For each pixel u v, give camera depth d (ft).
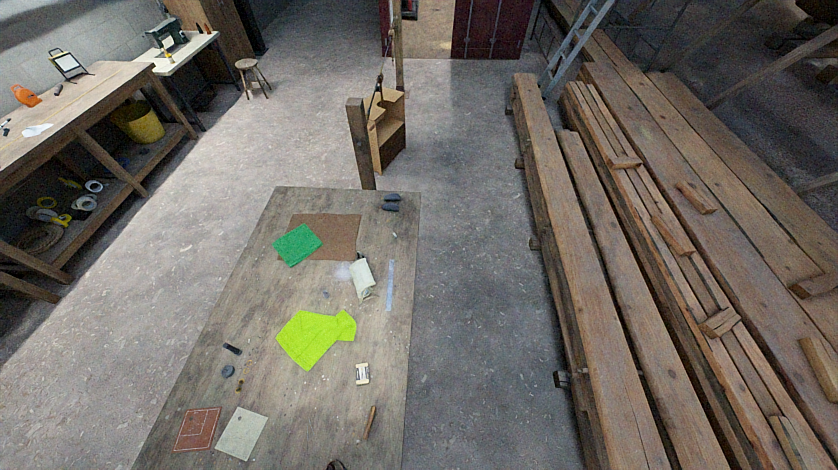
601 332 5.902
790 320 5.987
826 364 5.281
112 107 9.109
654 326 6.476
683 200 8.042
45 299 7.660
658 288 7.071
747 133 12.223
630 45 17.660
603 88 11.843
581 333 6.009
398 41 12.511
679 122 10.316
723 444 5.428
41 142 7.382
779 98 13.863
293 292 5.144
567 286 6.830
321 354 4.453
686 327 6.282
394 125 10.760
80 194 9.358
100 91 8.935
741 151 9.297
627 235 8.253
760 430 4.938
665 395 5.661
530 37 18.385
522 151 10.823
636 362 6.285
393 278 5.293
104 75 9.581
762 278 6.570
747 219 7.608
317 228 6.011
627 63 14.756
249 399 4.142
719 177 8.582
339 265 5.472
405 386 4.221
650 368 5.955
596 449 5.230
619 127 10.494
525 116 10.965
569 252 7.081
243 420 3.981
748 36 18.368
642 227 7.701
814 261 6.839
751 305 6.188
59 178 9.276
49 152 7.673
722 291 6.477
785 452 4.720
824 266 6.741
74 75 9.499
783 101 13.699
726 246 7.104
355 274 4.854
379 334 4.680
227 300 5.065
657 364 6.000
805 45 9.977
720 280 6.660
